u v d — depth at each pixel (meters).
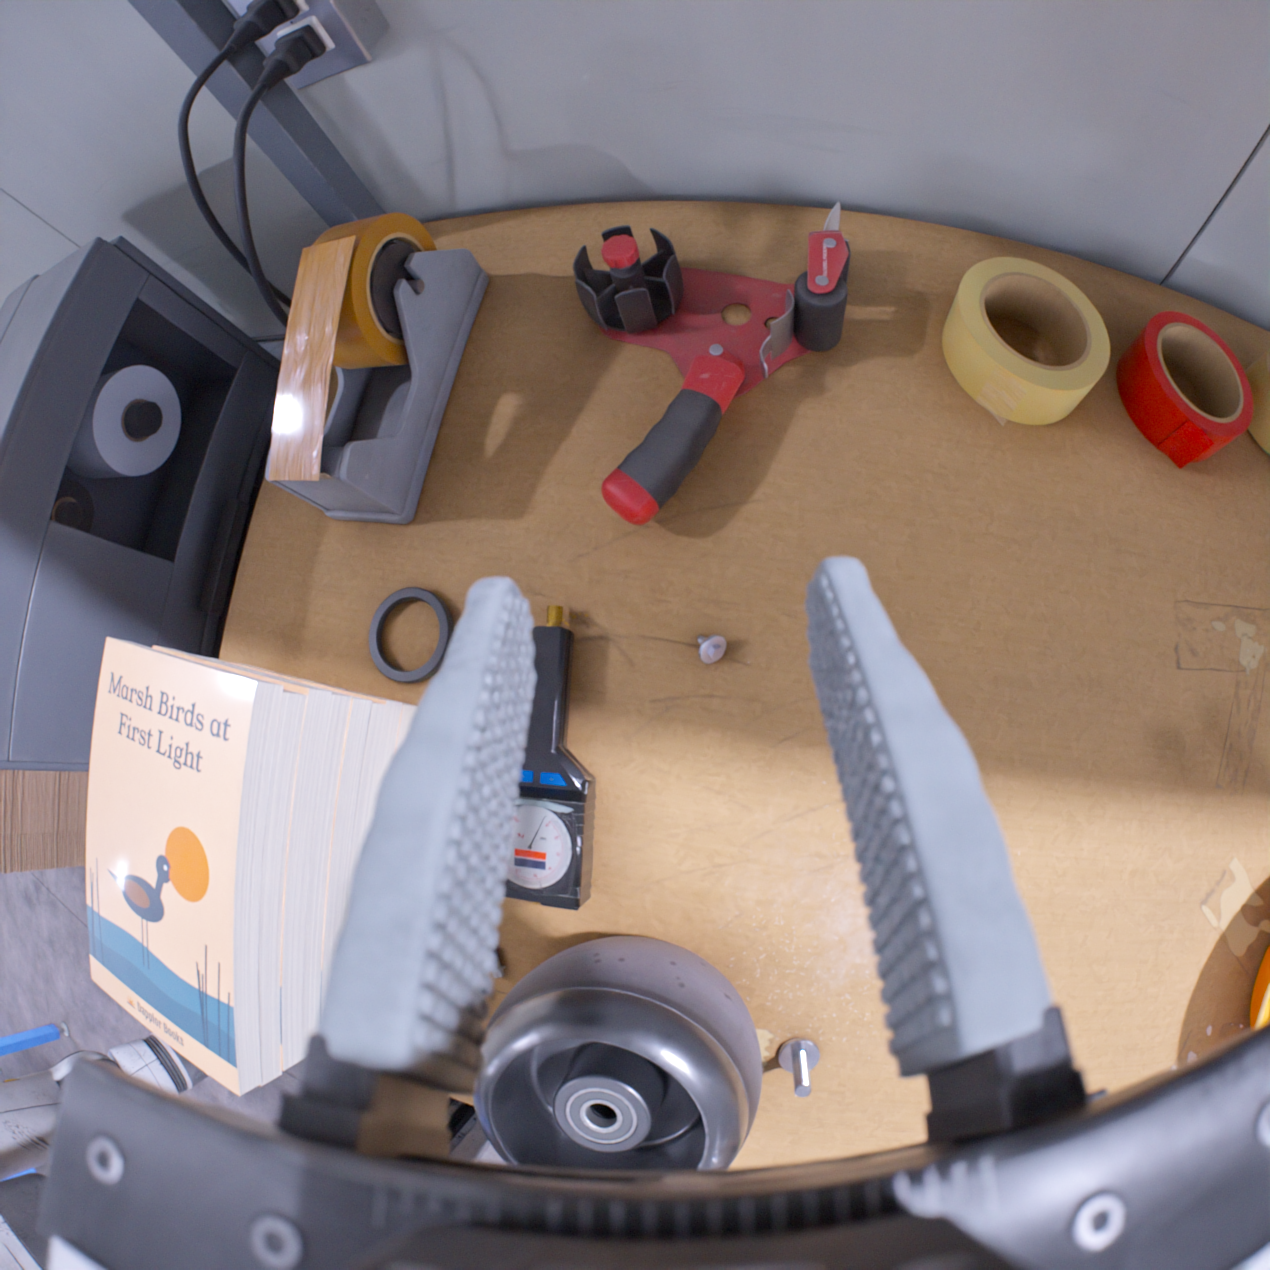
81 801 1.277
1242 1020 0.243
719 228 0.411
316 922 0.295
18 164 0.278
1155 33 0.147
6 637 0.304
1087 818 0.303
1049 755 0.315
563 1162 0.239
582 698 0.373
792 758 0.345
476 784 0.074
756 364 0.384
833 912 0.326
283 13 0.195
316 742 0.291
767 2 0.236
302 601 0.425
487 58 0.302
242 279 0.581
